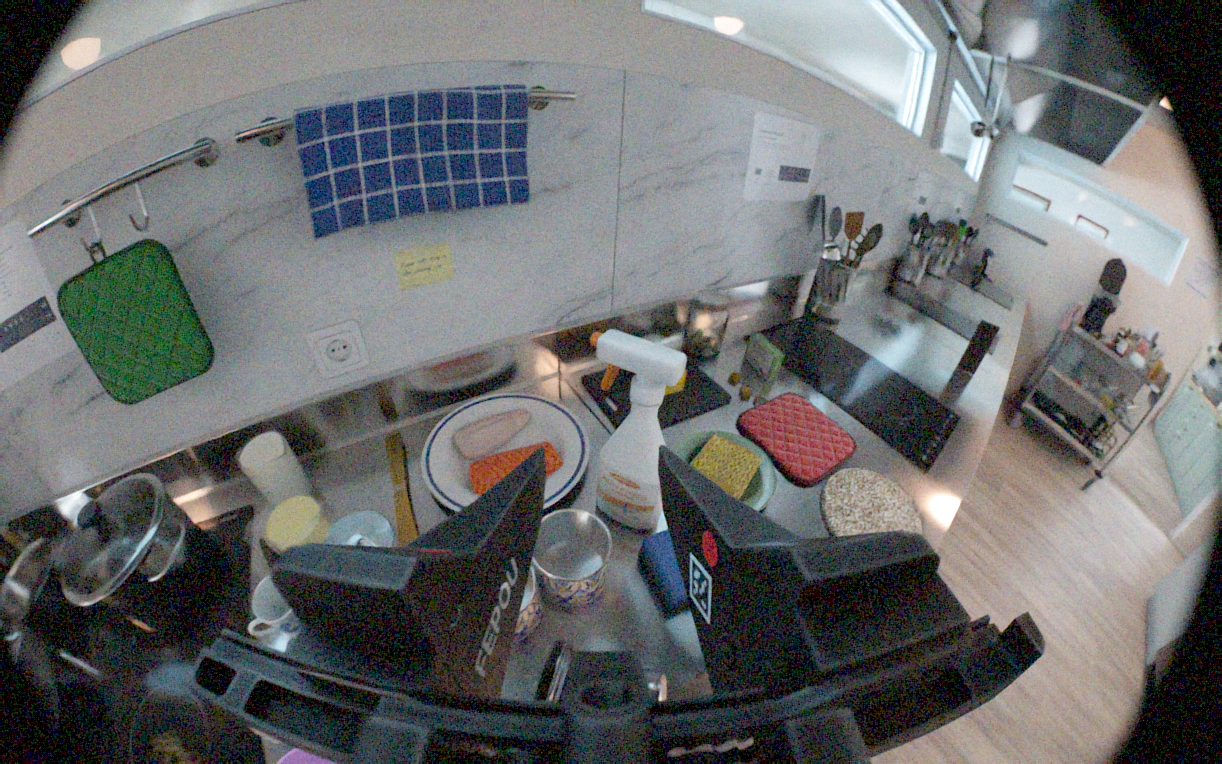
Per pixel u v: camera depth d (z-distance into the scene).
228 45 0.217
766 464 0.556
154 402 0.361
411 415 0.624
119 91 0.158
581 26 0.417
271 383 0.473
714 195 0.719
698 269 0.820
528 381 0.720
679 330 0.868
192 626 0.285
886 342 0.934
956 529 1.314
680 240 0.745
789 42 2.703
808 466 0.559
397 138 0.353
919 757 0.632
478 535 0.075
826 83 0.683
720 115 0.609
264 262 0.385
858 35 1.957
